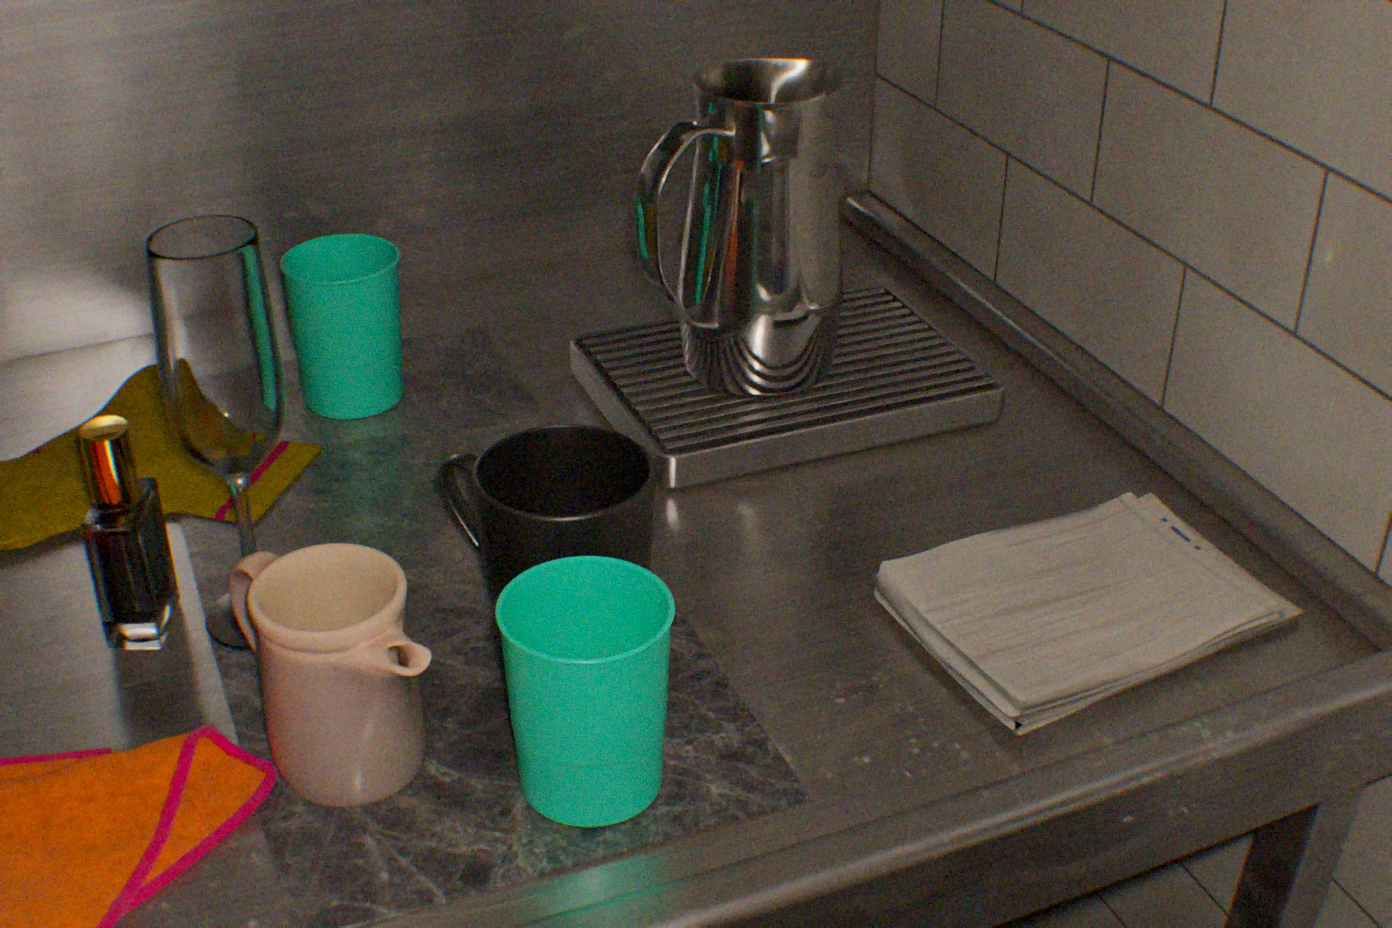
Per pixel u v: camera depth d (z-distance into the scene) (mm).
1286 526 877
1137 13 930
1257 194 868
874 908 668
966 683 785
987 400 999
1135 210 976
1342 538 858
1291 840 856
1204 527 916
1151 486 954
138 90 1020
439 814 702
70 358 1077
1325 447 858
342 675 664
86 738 741
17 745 734
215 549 876
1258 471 916
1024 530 876
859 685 790
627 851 687
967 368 1025
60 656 794
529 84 1133
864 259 1231
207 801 703
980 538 864
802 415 965
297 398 1024
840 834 670
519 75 1127
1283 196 848
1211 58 878
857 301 1103
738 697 776
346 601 722
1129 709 775
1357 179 792
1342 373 833
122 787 695
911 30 1181
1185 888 1065
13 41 968
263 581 685
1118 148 978
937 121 1175
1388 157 768
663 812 707
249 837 689
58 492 910
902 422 980
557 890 669
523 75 1128
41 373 1058
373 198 1129
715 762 736
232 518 898
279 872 668
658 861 685
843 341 1051
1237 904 914
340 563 709
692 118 1200
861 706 776
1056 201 1054
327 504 917
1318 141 813
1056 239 1064
